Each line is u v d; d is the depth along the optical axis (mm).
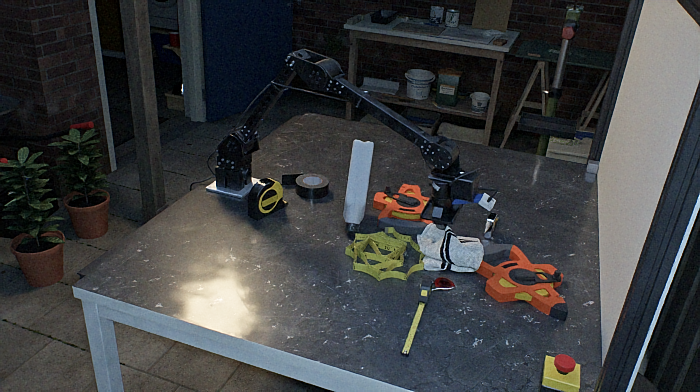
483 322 1389
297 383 2276
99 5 6002
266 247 1615
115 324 2507
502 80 4711
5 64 3155
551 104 2690
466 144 2373
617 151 1787
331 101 5269
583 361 1292
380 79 4872
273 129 4588
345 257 1596
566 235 1776
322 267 1548
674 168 849
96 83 3479
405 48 4888
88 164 2956
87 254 2948
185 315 1345
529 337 1352
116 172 3768
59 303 2609
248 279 1481
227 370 2313
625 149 1636
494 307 1443
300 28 5151
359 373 1219
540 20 4428
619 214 1496
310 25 5106
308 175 1942
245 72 4749
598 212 1915
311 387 2262
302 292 1448
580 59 4014
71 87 3307
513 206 1921
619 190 1582
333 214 1800
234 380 2269
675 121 1099
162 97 5080
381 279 1514
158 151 2981
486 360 1276
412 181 1978
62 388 2182
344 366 1234
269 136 2326
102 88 3533
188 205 1794
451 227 1775
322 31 5089
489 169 2170
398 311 1406
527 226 1810
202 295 1413
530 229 1794
